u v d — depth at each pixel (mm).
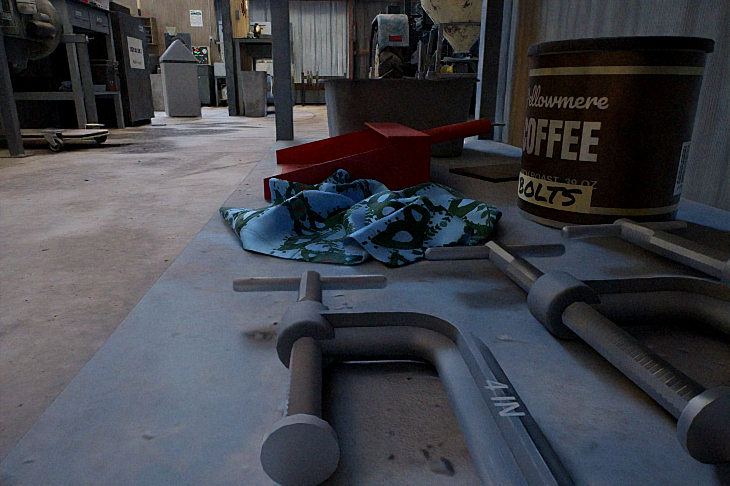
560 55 468
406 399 226
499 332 288
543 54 490
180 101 5850
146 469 184
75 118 4311
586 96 457
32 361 642
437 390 233
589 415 215
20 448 194
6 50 2742
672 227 437
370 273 380
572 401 225
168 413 216
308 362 215
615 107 449
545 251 378
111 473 182
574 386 236
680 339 281
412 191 523
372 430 205
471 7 4787
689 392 192
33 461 188
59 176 1970
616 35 845
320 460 171
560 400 226
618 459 190
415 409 219
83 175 1995
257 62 9806
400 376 244
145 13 9202
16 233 1202
